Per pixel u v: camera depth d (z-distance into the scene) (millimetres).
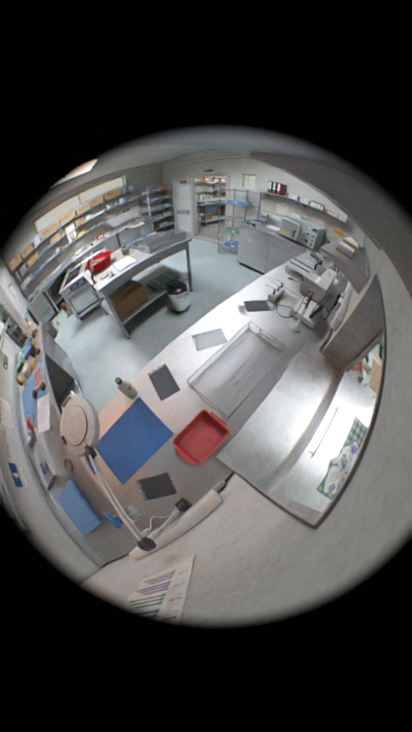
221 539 212
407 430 65
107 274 1341
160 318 2243
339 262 540
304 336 1025
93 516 492
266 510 210
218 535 237
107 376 1883
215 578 89
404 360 110
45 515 270
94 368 1925
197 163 1173
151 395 852
